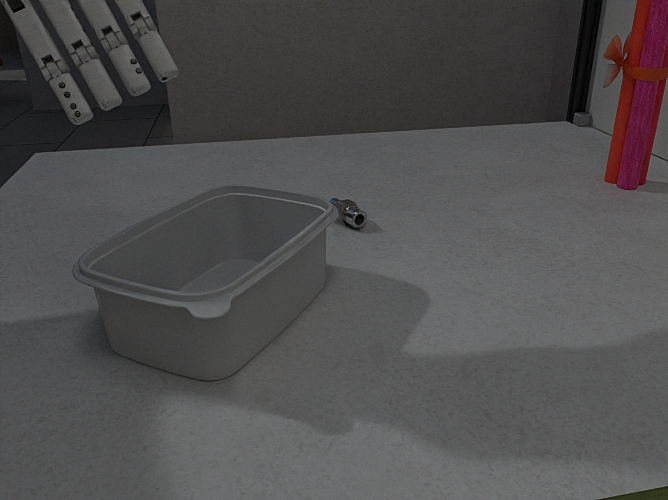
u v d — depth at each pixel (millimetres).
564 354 405
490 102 1308
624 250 545
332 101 1259
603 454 324
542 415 352
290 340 427
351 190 701
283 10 1172
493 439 335
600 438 334
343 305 468
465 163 784
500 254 543
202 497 303
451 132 924
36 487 311
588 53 917
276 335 429
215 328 369
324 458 325
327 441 337
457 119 1314
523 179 724
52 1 371
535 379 382
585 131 914
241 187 518
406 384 380
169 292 352
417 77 1263
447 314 454
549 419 349
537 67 1291
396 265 528
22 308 474
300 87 1238
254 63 1205
